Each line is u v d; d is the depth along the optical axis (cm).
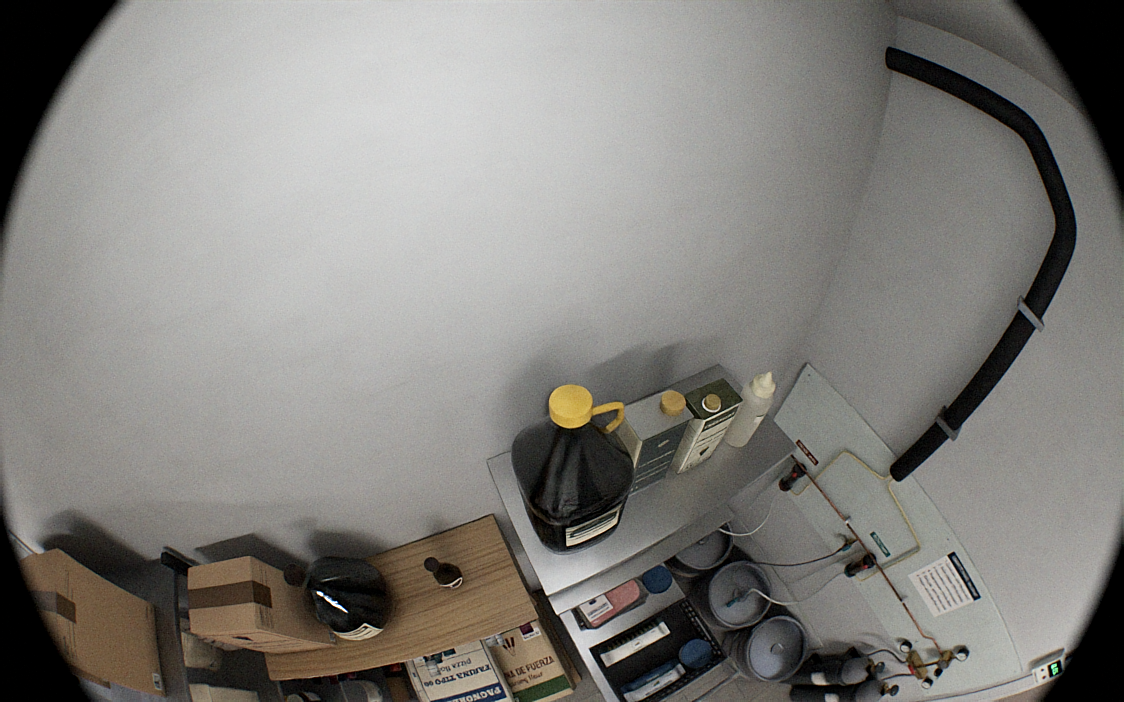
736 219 56.6
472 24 22.8
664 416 52.5
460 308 45.7
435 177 33.0
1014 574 31.7
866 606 95.6
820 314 100.6
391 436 55.2
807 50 35.0
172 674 21.5
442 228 37.3
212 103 15.1
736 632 160.3
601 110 34.9
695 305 68.1
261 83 17.1
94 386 18.9
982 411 50.7
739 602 153.4
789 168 53.0
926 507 69.9
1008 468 41.6
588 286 53.0
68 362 13.9
